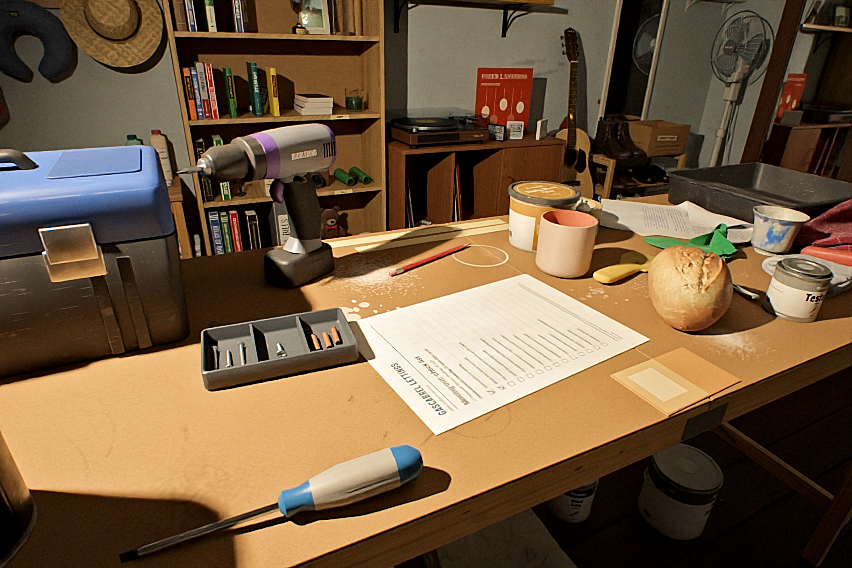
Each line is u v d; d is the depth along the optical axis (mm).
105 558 315
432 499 365
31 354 477
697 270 577
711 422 496
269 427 428
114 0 1720
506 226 917
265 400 460
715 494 1125
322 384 484
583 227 679
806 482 1123
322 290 665
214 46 2006
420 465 366
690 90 3317
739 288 696
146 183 466
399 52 2376
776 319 626
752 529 1205
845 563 1125
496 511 392
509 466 396
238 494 364
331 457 399
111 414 436
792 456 1428
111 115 1976
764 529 1205
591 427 439
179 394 464
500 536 1117
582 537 1177
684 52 3158
